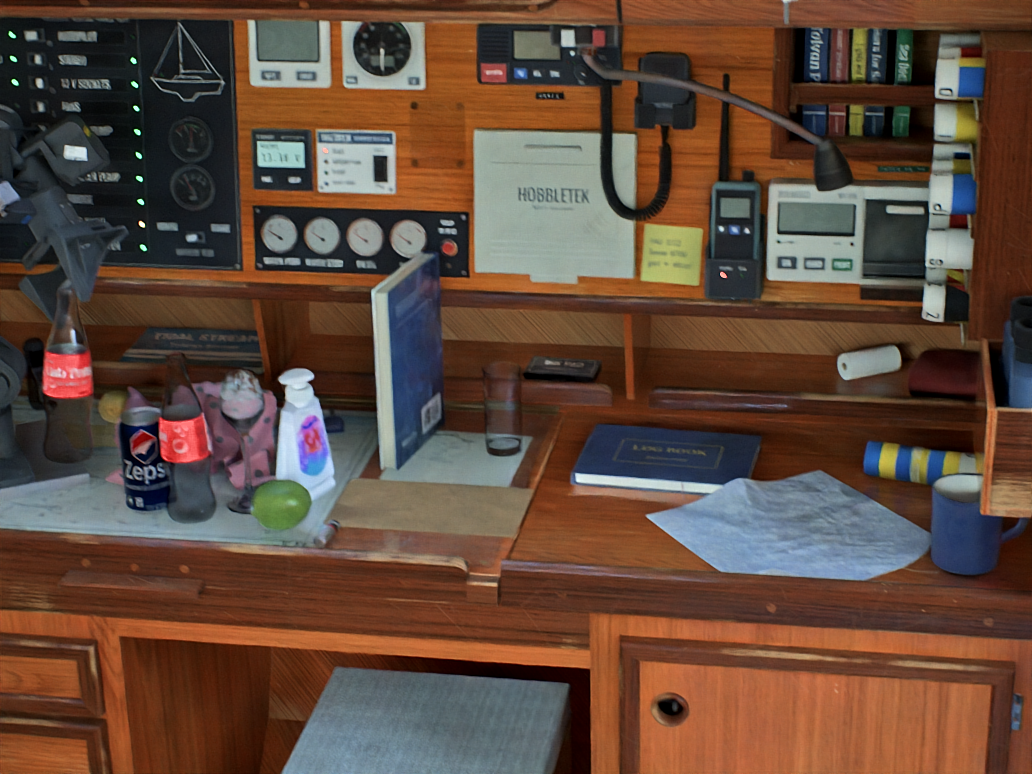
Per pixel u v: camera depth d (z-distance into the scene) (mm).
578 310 2584
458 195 2584
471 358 2886
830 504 2401
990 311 2189
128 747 2433
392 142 2575
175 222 2659
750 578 2180
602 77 2473
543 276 2561
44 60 2632
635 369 2729
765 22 2200
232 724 2829
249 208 2639
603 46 2275
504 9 2166
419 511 2405
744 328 2877
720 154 2485
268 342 2789
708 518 2373
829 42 2556
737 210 2482
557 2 2171
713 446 2531
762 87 2478
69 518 2418
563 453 2564
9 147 2356
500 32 2505
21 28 2628
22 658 2396
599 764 2322
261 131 2599
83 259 2350
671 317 2892
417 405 2558
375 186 2594
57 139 2388
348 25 2539
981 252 2166
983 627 2147
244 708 2883
